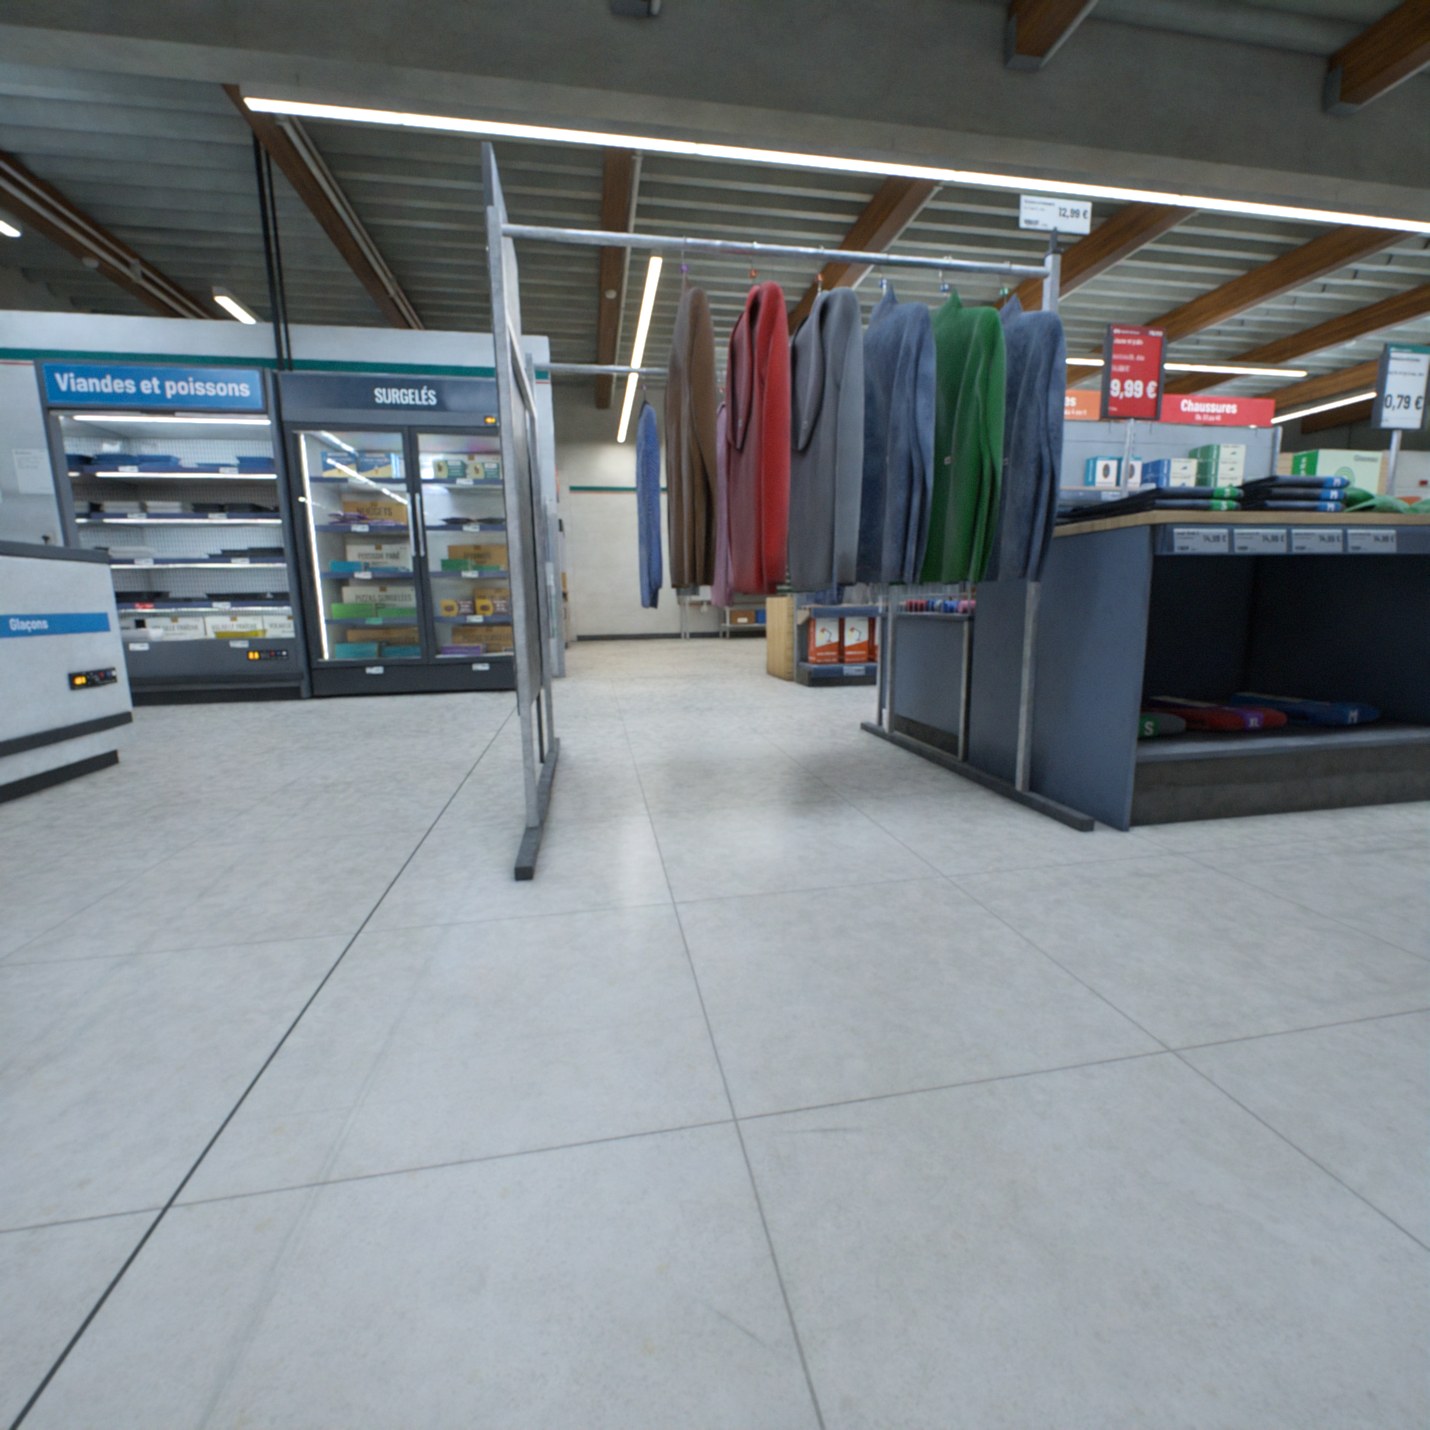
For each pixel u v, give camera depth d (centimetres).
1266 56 399.5
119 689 267.5
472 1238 65.8
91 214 551.7
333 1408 51.8
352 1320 58.3
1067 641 191.8
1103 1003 101.9
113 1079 88.7
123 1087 87.2
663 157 507.6
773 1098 83.7
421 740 308.9
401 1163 74.8
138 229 583.0
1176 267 670.7
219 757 280.5
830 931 125.5
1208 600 252.9
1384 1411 50.4
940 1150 75.4
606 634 1081.2
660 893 143.1
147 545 476.8
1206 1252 63.0
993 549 191.1
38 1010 104.4
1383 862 152.6
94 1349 56.2
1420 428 260.8
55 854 171.4
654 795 215.4
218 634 444.0
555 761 253.2
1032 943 119.9
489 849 170.3
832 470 157.4
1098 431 512.7
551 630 489.7
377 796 219.3
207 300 707.4
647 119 360.8
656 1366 54.4
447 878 152.7
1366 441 1249.1
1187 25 383.3
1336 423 1195.0
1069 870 151.4
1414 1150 74.0
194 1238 66.1
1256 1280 60.3
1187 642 254.1
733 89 350.3
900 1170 72.8
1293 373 751.2
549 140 472.1
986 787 217.2
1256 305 690.6
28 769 222.5
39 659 229.1
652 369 249.6
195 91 426.3
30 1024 100.8
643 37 339.1
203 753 288.7
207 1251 64.7
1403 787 193.7
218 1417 51.3
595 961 116.4
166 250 615.0
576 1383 53.3
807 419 171.4
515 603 166.0
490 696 452.1
